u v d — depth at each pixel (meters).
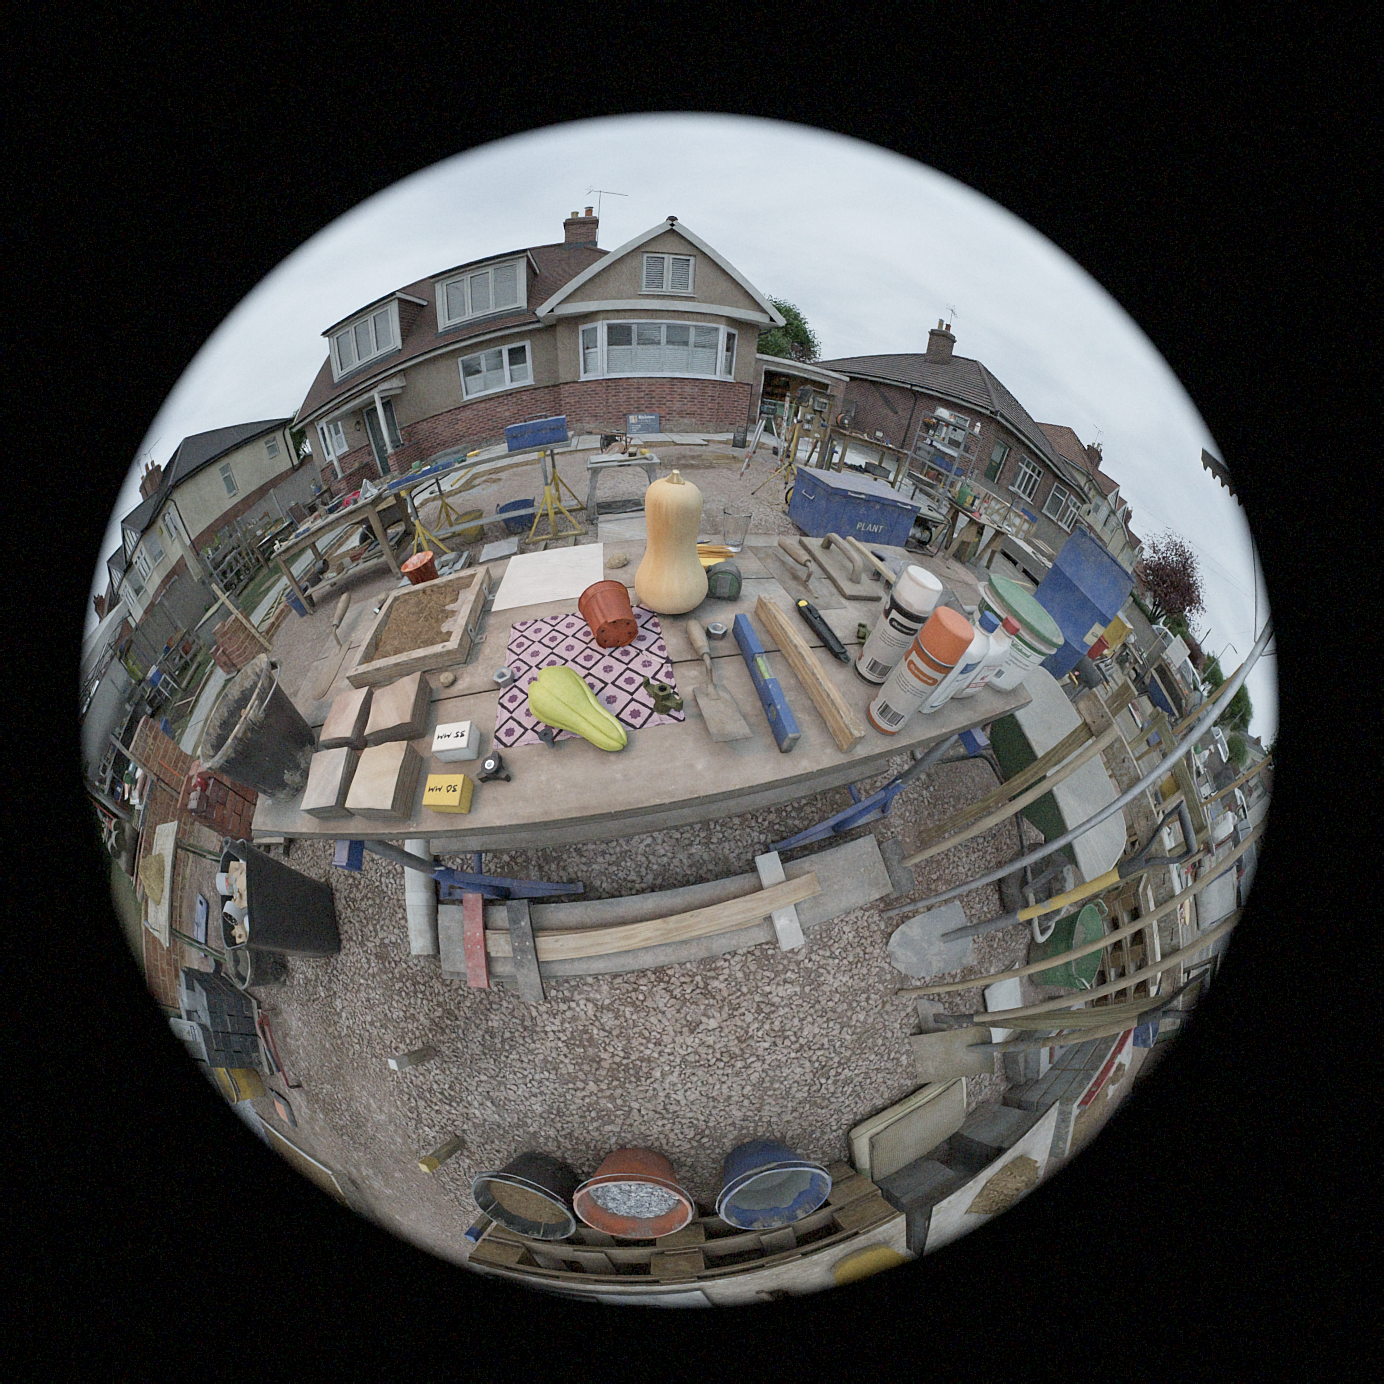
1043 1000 0.520
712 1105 0.558
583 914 0.849
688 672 0.521
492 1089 0.510
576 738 0.444
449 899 0.892
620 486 3.240
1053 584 0.956
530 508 2.256
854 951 0.872
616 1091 0.581
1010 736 0.815
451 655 0.486
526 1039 0.661
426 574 0.615
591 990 0.801
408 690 0.419
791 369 6.742
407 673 0.484
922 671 0.359
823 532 2.340
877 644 0.469
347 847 0.339
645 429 5.496
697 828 1.153
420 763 0.400
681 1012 0.772
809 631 0.598
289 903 0.520
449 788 0.356
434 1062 0.519
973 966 0.754
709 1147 0.442
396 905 0.855
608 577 0.675
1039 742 0.943
